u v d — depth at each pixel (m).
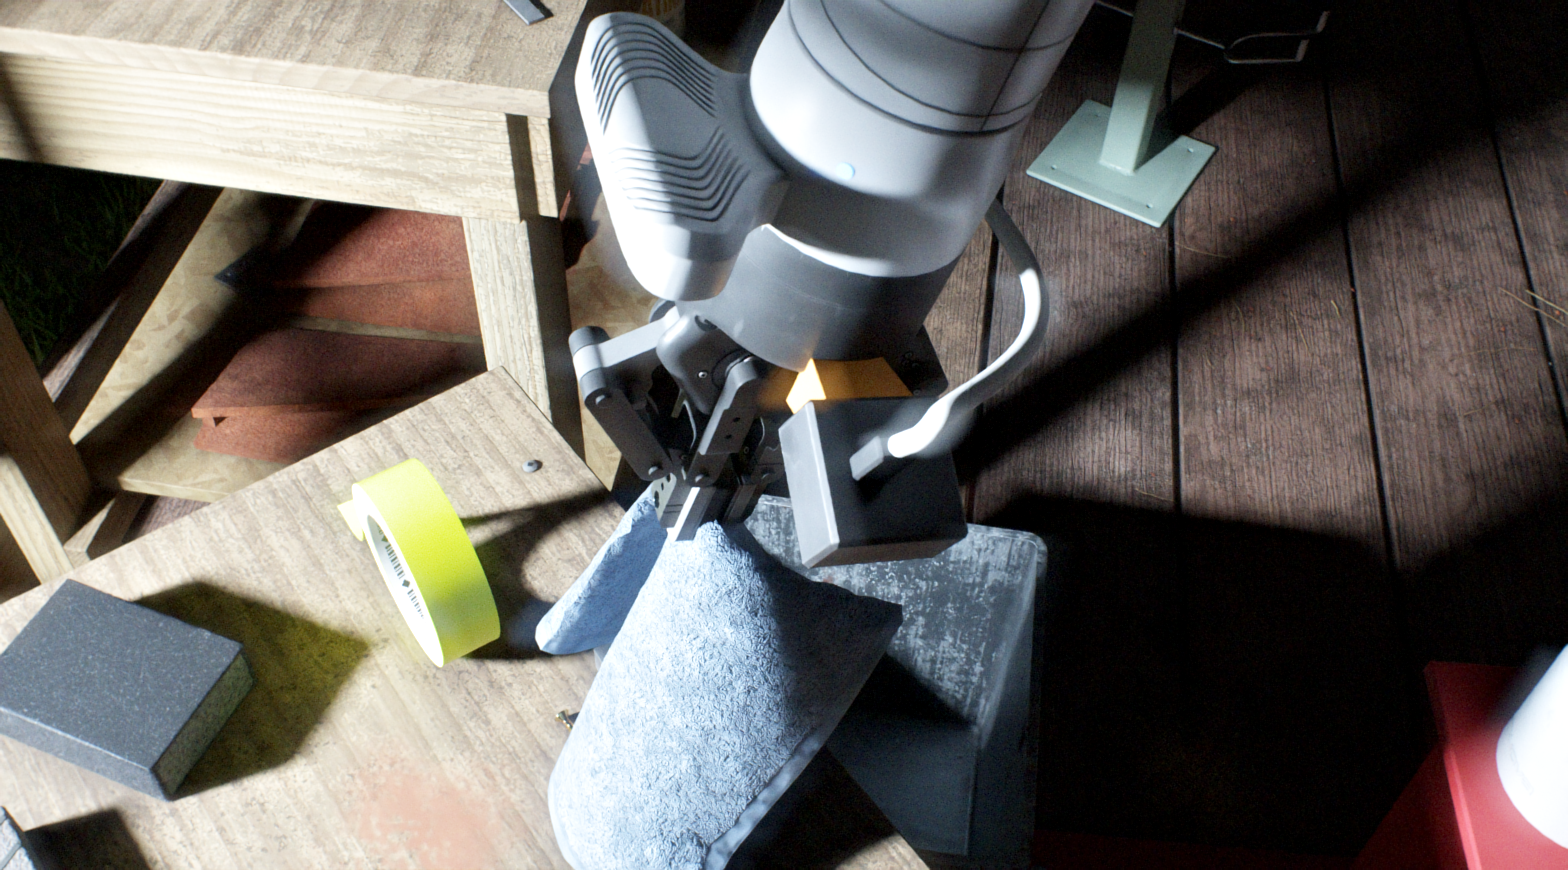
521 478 0.792
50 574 1.401
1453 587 1.630
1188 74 2.238
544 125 0.915
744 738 0.590
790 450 0.419
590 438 1.444
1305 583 1.628
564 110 0.946
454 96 0.859
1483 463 1.749
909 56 0.351
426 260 1.559
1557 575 1.645
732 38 1.886
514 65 0.864
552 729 0.694
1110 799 1.452
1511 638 1.589
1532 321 1.910
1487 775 0.805
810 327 0.417
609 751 0.607
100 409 1.449
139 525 1.632
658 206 0.365
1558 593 1.629
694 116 0.390
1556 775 0.758
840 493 0.401
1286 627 1.589
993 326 1.875
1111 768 1.474
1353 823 1.442
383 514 0.657
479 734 0.691
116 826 0.656
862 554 0.409
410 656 0.718
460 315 1.529
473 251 1.004
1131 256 1.969
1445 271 1.968
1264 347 1.865
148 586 0.740
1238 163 2.103
